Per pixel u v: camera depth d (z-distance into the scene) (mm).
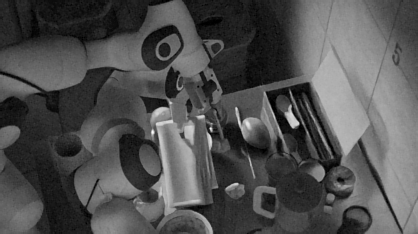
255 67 3032
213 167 2308
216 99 2016
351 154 2419
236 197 2322
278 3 2922
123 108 1808
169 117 2402
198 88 1962
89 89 3469
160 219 2292
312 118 2456
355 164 2400
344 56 2424
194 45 1917
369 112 2335
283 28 2930
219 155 2410
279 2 2908
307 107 2470
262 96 2530
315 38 2631
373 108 2300
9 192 1887
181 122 2240
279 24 2966
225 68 2960
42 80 1665
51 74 1670
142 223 1697
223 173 2377
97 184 1721
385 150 2285
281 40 2987
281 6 2897
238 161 2400
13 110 1634
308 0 2615
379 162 2347
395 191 2282
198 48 1925
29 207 1885
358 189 2354
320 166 2275
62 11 3109
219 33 2927
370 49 2229
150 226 1717
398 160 2215
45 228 3108
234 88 3483
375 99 2272
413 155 2116
